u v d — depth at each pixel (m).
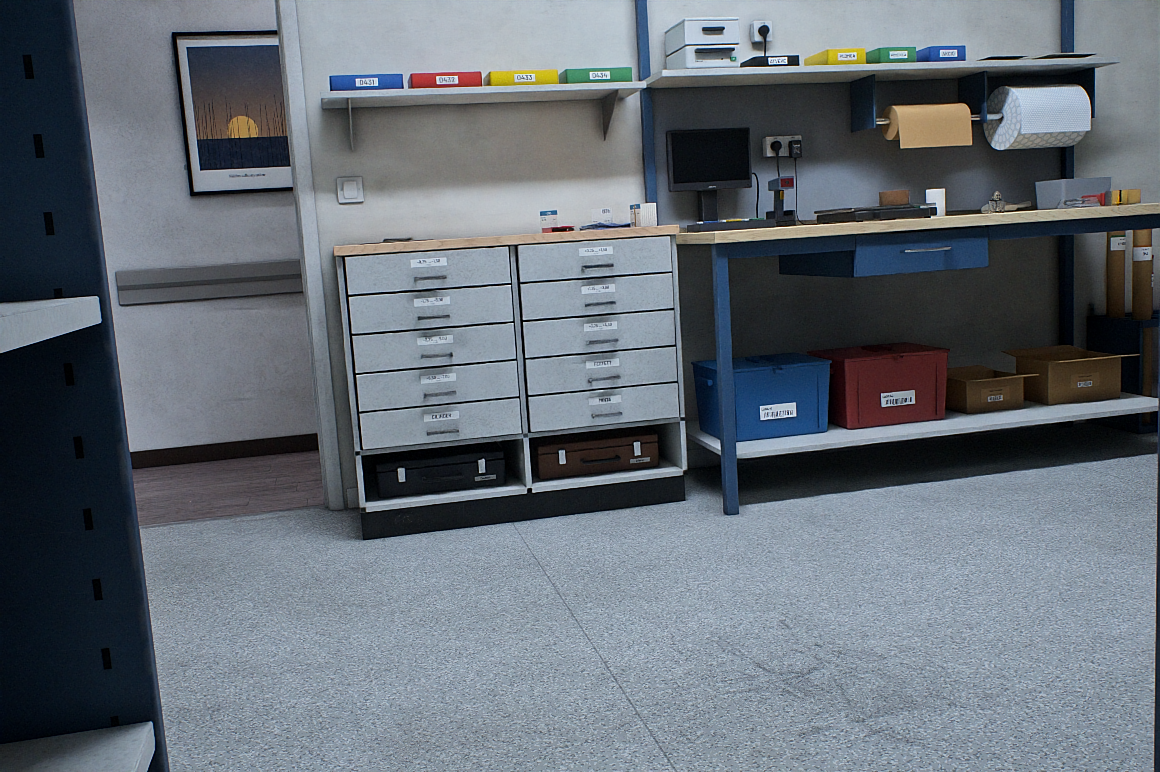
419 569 3.008
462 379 3.297
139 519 3.809
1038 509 3.211
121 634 0.879
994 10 4.126
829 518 3.258
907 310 4.197
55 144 0.823
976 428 3.575
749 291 4.034
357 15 3.589
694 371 3.768
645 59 3.790
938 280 4.212
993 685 2.041
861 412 3.646
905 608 2.471
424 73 3.446
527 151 3.777
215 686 2.275
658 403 3.454
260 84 4.674
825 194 4.040
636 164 3.874
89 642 0.874
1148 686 1.996
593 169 3.839
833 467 3.926
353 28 3.591
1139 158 4.355
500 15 3.698
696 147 3.809
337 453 3.739
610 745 1.900
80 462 0.855
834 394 3.713
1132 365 4.155
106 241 4.619
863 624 2.390
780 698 2.044
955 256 3.432
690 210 3.925
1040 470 3.684
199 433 4.806
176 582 3.032
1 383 0.835
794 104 3.968
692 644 2.338
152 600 2.883
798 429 3.601
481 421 3.327
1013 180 4.217
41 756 0.838
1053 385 3.861
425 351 3.260
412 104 3.633
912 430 3.570
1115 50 4.269
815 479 3.761
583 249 3.334
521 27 3.719
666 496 3.562
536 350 3.340
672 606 2.582
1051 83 4.203
